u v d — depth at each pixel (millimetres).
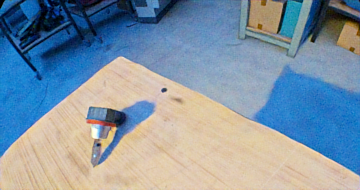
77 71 1737
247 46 1571
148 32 2016
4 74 2060
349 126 940
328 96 1102
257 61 1424
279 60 1394
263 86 1246
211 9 2168
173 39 1832
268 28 1451
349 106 1023
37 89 1664
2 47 2842
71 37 2321
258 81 1283
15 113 1485
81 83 1595
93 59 1831
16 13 3611
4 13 1217
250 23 1546
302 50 1435
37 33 1667
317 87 1164
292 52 1371
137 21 2263
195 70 1466
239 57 1489
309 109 1066
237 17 1944
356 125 932
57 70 1824
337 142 898
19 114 1466
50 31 1678
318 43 1467
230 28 1810
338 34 1518
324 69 1260
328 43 1450
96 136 162
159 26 2071
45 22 1625
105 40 2066
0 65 2300
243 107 1157
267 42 1570
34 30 1670
